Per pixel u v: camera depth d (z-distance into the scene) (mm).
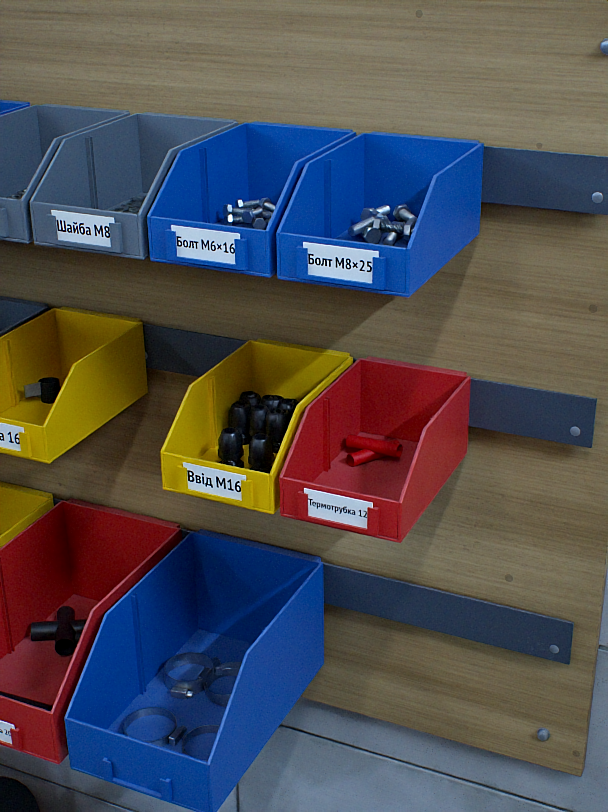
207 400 1058
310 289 1093
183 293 1153
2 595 1217
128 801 1487
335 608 1215
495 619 1120
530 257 993
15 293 1242
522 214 983
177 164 945
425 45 966
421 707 1215
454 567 1137
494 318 1027
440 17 952
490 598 1132
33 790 1559
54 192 988
